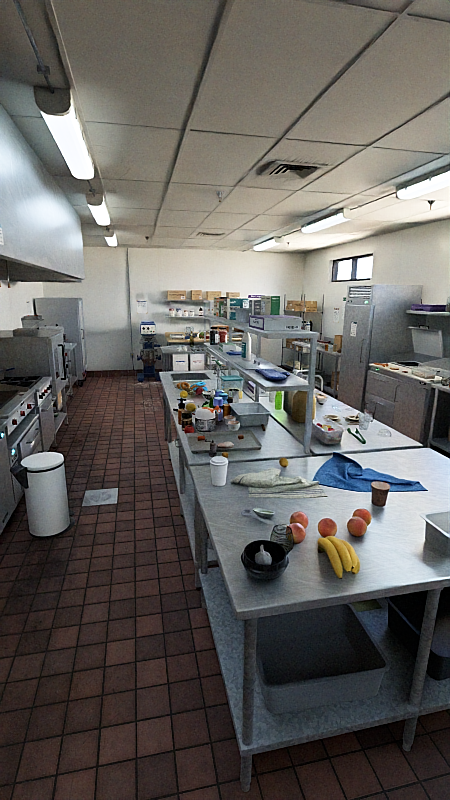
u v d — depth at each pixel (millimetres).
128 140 2616
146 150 2798
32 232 2646
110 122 2338
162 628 2287
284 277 9508
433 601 1468
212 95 2013
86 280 8646
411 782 1557
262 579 1337
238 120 2302
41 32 1523
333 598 1297
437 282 5365
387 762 1625
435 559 1477
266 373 2537
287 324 2419
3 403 3472
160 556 2919
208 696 1896
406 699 1628
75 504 3626
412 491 1995
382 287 5496
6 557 2887
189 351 6846
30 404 3751
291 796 1512
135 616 2372
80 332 7925
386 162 2999
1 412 3286
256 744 1460
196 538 2481
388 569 1422
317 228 5341
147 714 1810
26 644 2168
